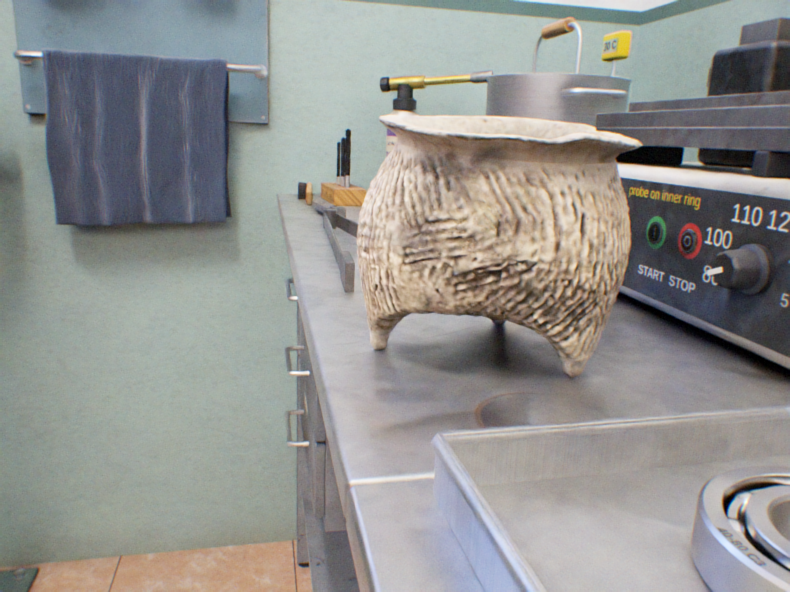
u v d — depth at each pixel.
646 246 0.479
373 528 0.212
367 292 0.369
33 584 1.387
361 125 1.360
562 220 0.312
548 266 0.316
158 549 1.507
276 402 1.476
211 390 1.437
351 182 1.386
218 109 1.213
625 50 0.857
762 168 0.381
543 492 0.233
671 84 1.322
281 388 1.470
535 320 0.332
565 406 0.316
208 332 1.403
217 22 1.237
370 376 0.345
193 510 1.500
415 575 0.190
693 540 0.197
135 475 1.450
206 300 1.385
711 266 0.410
